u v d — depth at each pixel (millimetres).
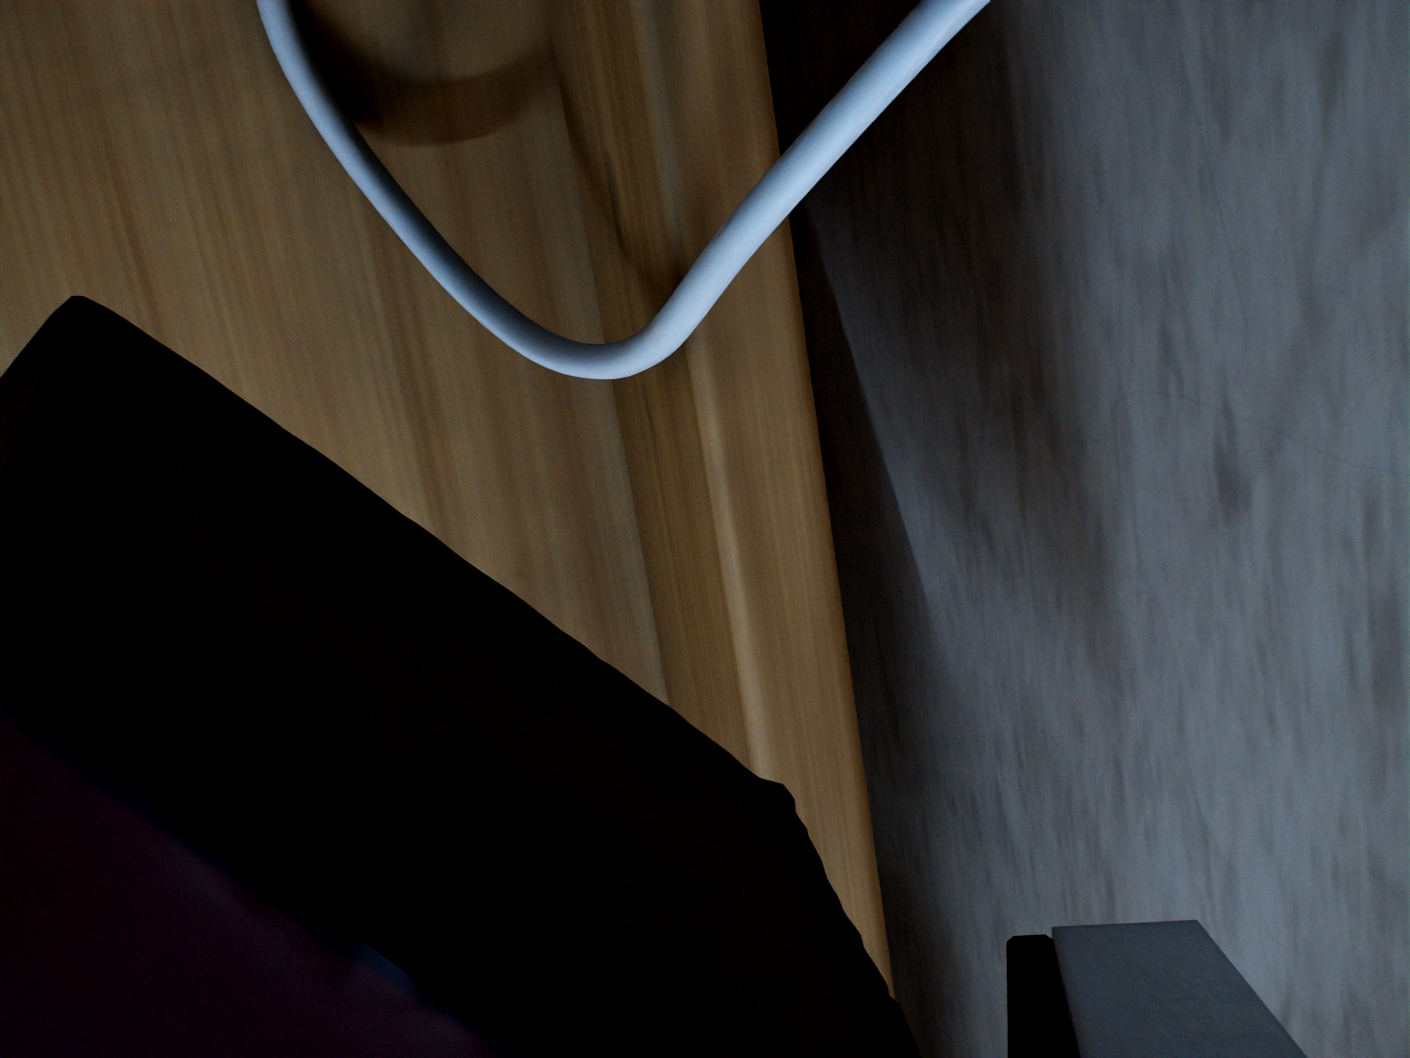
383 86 235
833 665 224
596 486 259
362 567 108
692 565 232
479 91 238
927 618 358
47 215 230
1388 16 181
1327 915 236
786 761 227
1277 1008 256
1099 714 291
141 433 101
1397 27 180
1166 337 240
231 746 79
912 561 359
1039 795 324
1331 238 199
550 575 262
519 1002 78
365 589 106
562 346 225
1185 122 222
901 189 316
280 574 99
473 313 233
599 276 243
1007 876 350
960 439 319
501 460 255
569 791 102
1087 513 277
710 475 213
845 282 356
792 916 111
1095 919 313
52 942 72
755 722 225
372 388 247
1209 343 230
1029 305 278
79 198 230
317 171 236
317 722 87
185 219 234
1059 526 288
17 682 70
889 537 368
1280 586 228
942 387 321
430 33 234
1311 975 244
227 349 241
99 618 79
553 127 242
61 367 101
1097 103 242
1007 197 276
